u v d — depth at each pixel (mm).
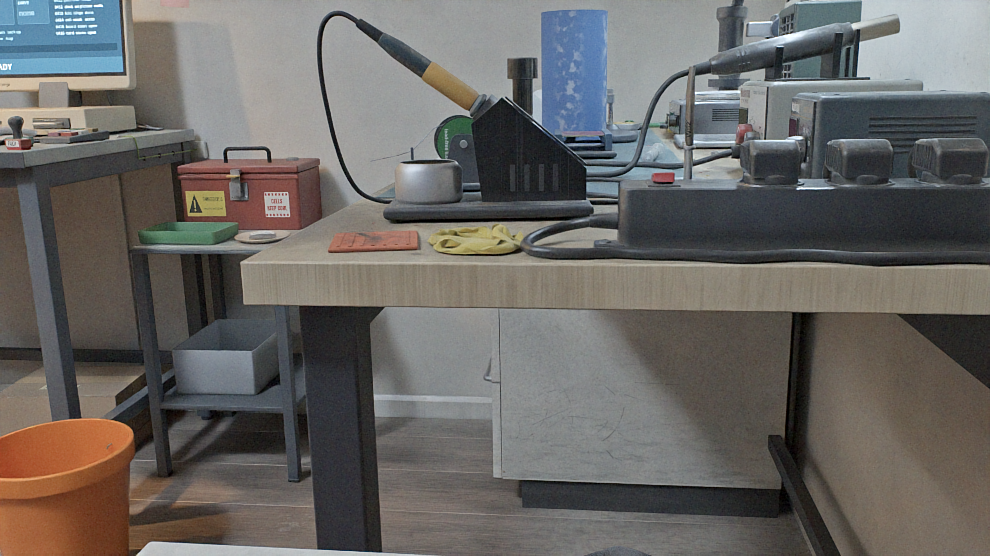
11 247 2368
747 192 559
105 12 2008
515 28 2071
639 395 1729
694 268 531
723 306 535
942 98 711
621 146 1395
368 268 557
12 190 2328
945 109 712
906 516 1177
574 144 1211
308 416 609
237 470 2032
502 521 1775
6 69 2065
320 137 2192
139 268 1886
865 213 553
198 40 2170
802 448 1772
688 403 1720
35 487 1392
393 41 703
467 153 874
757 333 1670
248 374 1990
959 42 1019
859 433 1390
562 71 1317
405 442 2170
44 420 2078
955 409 1020
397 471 2011
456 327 2269
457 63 2107
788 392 1848
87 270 2357
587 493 1804
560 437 1770
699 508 1782
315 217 2142
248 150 2071
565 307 547
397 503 1859
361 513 622
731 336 1678
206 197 2040
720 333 1679
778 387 1691
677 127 1559
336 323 590
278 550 367
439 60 2110
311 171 2108
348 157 2195
